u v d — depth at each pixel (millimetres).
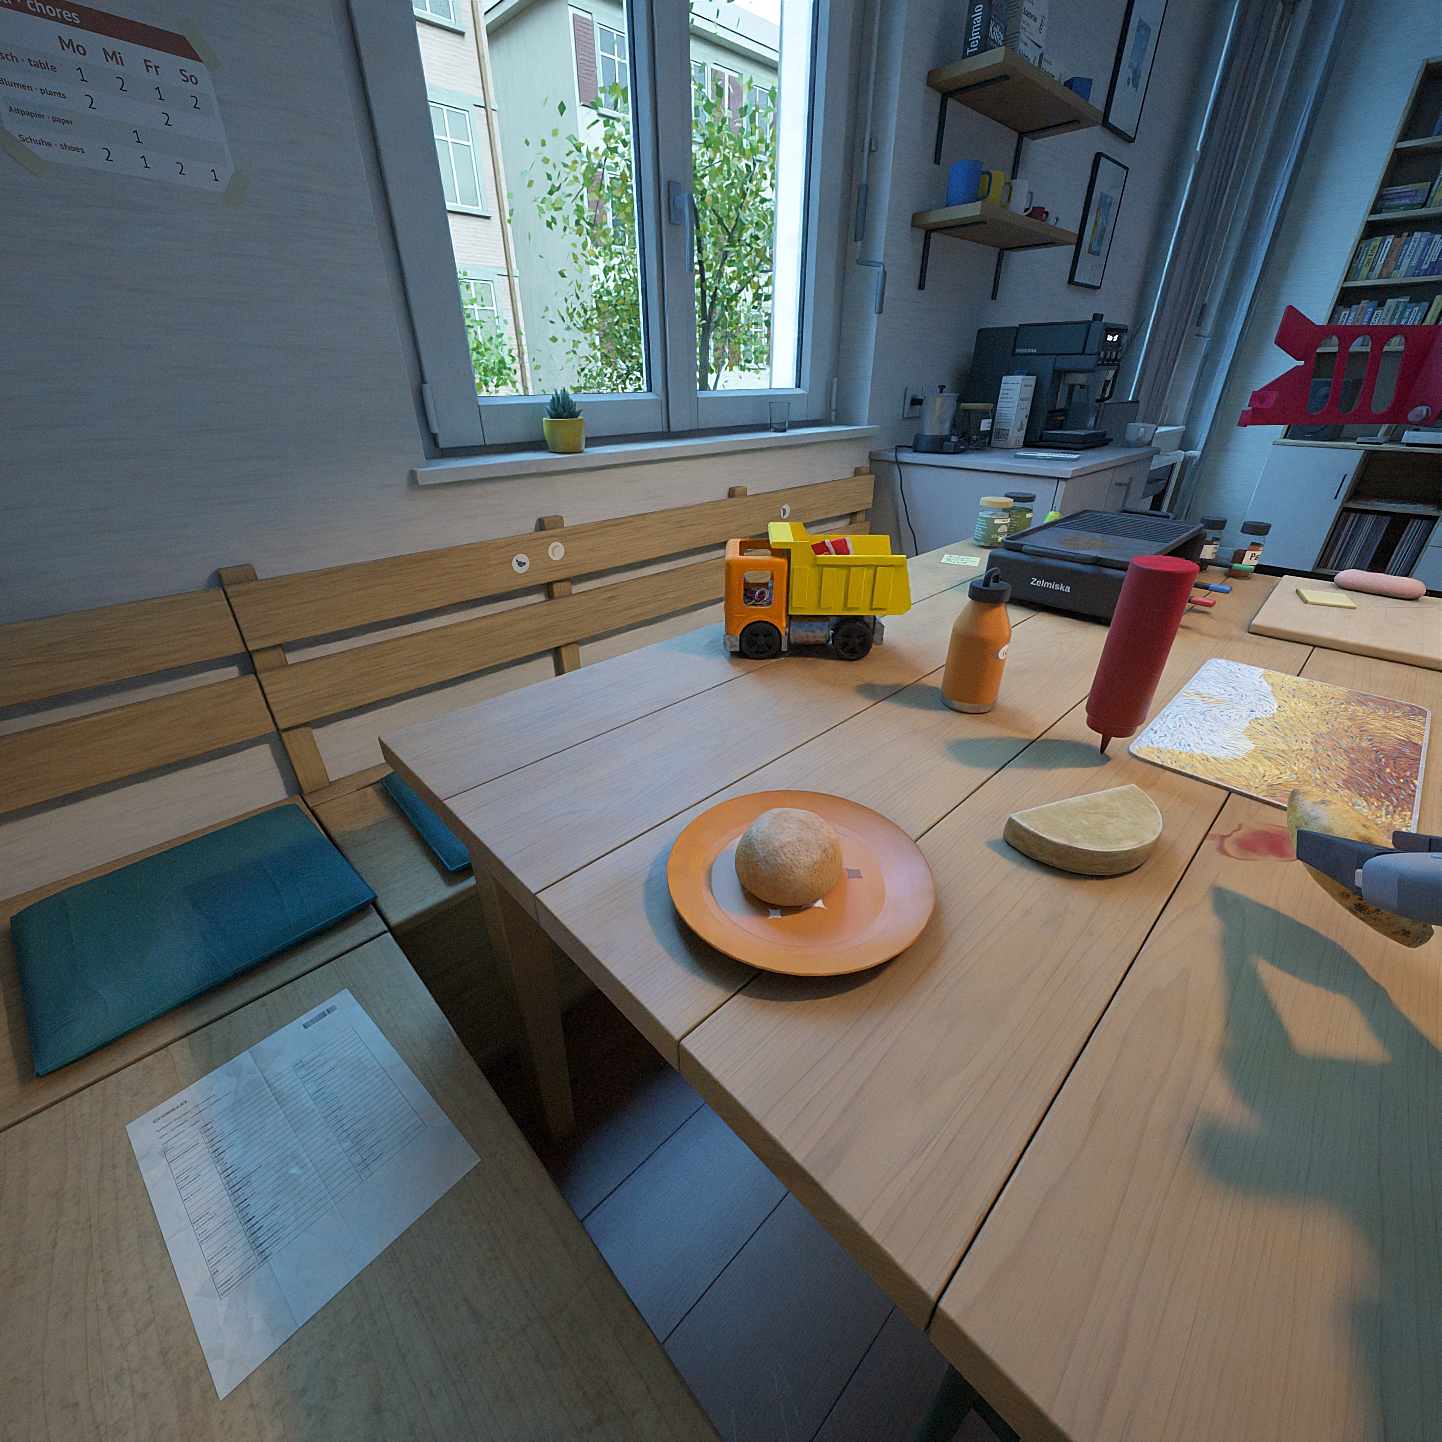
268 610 978
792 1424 769
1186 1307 282
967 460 1758
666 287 1408
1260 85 3454
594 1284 521
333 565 1064
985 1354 269
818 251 1690
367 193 933
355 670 1095
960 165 1643
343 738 1170
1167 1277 291
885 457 1929
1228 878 520
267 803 1118
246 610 959
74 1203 574
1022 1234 306
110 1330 497
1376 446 3359
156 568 911
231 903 841
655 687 840
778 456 1702
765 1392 793
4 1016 741
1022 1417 264
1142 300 3040
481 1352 485
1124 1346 271
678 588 1545
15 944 809
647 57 1232
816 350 1807
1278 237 3654
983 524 1470
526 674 1392
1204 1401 256
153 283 816
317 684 1061
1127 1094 365
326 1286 520
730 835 559
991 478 1737
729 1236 936
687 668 893
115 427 836
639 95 1262
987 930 472
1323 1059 383
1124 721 640
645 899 502
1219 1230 307
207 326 864
